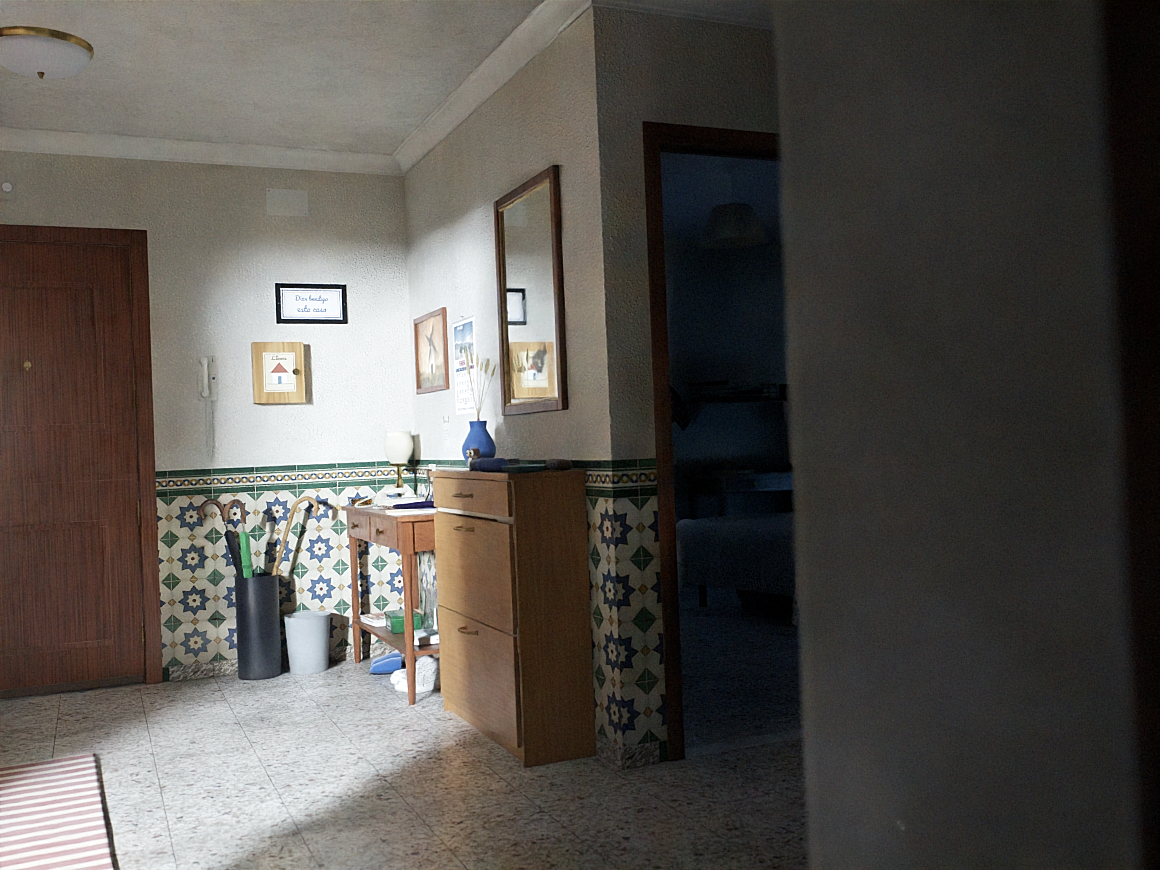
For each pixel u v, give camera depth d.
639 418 3.569
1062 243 0.749
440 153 5.091
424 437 5.487
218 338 5.285
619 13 3.578
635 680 3.538
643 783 3.361
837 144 0.969
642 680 3.548
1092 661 0.738
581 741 3.650
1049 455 0.765
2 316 4.912
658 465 3.579
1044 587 0.773
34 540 4.941
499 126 4.363
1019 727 0.798
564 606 3.638
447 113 4.847
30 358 4.954
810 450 1.019
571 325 3.777
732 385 8.514
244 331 5.336
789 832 2.903
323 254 5.502
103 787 3.539
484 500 3.800
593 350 3.619
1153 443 0.451
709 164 6.042
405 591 4.491
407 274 5.677
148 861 2.877
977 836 0.840
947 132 0.845
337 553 5.492
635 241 3.580
